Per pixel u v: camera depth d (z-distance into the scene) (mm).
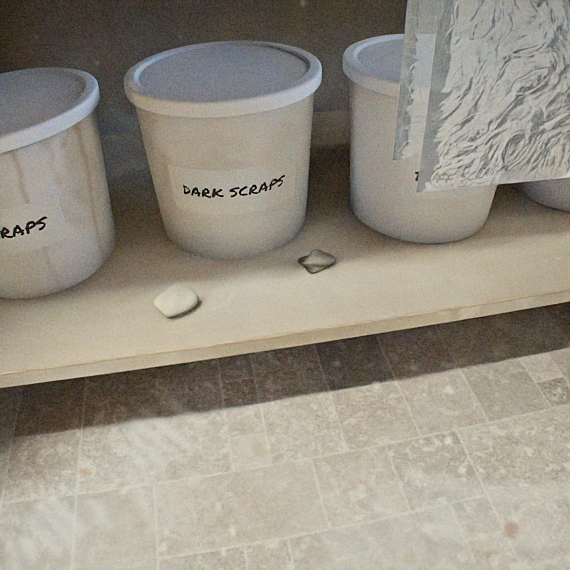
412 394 676
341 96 973
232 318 555
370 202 650
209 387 691
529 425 633
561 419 637
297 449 618
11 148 465
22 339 535
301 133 575
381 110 564
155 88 536
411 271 609
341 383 692
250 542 533
